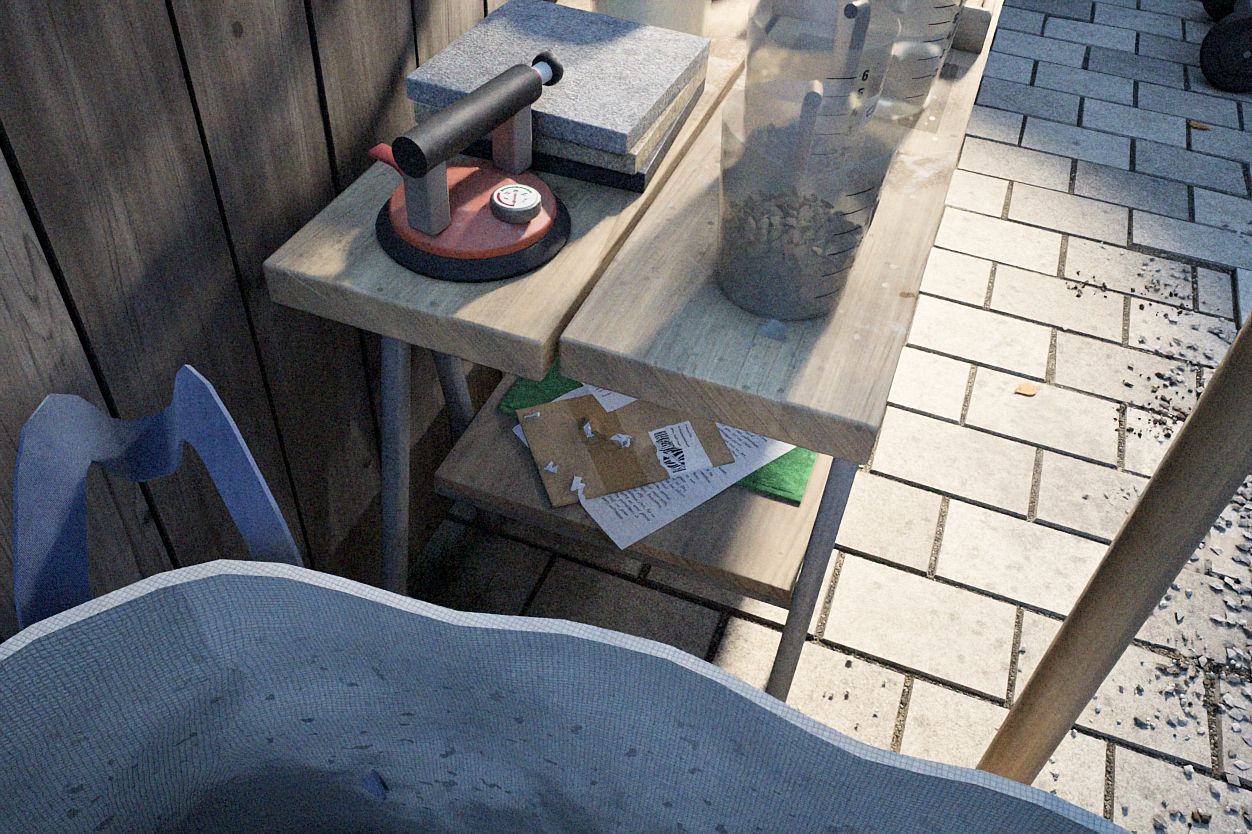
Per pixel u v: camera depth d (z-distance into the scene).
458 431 1.192
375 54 0.882
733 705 0.528
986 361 1.729
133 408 0.722
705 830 0.628
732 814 0.602
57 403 0.588
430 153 0.700
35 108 0.574
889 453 1.559
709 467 1.136
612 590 1.348
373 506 1.142
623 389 0.729
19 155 0.573
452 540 1.390
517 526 1.416
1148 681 1.295
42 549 0.549
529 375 0.736
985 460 1.560
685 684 0.540
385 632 0.557
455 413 1.161
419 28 0.940
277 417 0.903
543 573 1.365
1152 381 1.721
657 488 1.117
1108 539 1.460
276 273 0.761
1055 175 2.195
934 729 1.227
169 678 0.567
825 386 0.698
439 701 0.638
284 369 0.892
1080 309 1.853
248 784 0.738
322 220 0.804
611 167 0.843
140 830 0.662
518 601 1.325
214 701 0.604
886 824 0.534
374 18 0.865
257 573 0.535
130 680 0.549
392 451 1.027
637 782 0.622
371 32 0.867
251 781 0.737
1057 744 0.619
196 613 0.548
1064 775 1.194
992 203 2.099
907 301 0.772
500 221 0.766
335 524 1.067
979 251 1.970
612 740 0.602
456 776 0.726
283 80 0.777
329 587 0.534
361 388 1.036
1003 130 2.326
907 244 0.828
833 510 0.887
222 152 0.735
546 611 1.318
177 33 0.662
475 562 1.366
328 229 0.796
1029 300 1.863
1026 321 1.824
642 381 0.717
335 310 0.765
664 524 1.081
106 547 0.739
